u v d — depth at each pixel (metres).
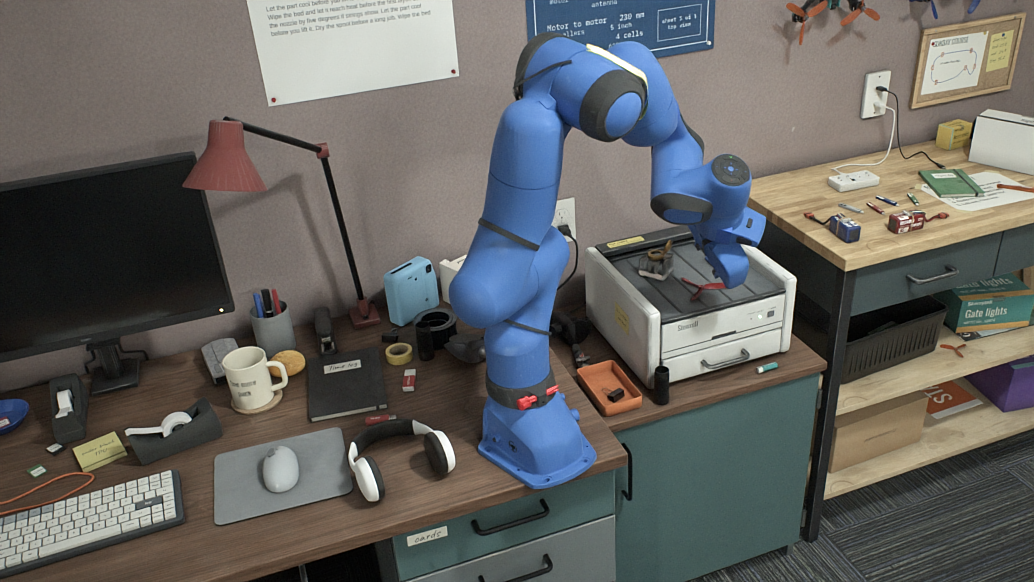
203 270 1.660
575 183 2.102
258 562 1.378
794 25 2.121
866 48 2.226
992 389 2.512
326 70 1.777
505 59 1.902
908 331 2.199
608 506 1.638
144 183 1.552
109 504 1.478
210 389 1.795
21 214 1.503
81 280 1.588
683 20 2.006
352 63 1.789
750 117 2.195
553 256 1.453
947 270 2.026
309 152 1.842
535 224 1.336
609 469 1.553
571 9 1.903
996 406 2.505
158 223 1.591
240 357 1.742
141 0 1.608
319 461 1.574
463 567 1.576
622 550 2.013
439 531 1.517
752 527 2.145
